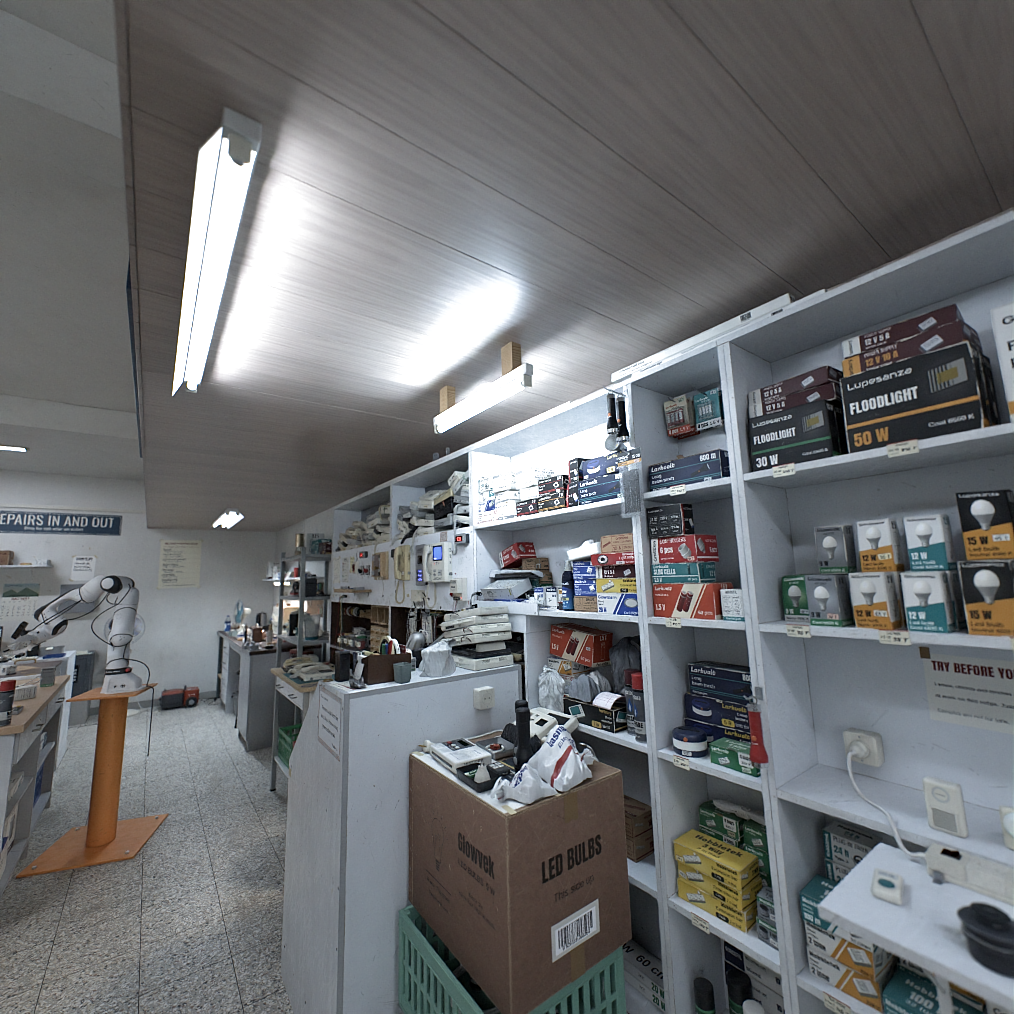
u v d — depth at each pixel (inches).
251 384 73.28
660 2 25.69
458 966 59.10
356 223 40.92
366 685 62.43
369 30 26.61
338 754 58.51
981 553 37.46
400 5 25.50
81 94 48.39
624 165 35.85
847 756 43.85
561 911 46.86
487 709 70.15
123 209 70.22
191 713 222.85
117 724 114.02
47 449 188.91
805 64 29.05
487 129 32.68
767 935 45.41
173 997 69.01
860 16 26.60
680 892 52.21
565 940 46.65
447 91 30.06
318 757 64.94
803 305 45.04
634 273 48.78
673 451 64.90
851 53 28.50
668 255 46.14
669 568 55.95
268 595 275.42
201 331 52.50
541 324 58.13
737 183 37.82
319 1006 57.83
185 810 126.52
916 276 40.43
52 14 46.20
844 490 49.44
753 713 44.51
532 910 44.95
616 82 29.80
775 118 32.47
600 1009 48.97
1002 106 32.04
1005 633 33.85
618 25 26.71
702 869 50.42
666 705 56.63
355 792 57.71
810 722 49.88
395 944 58.00
